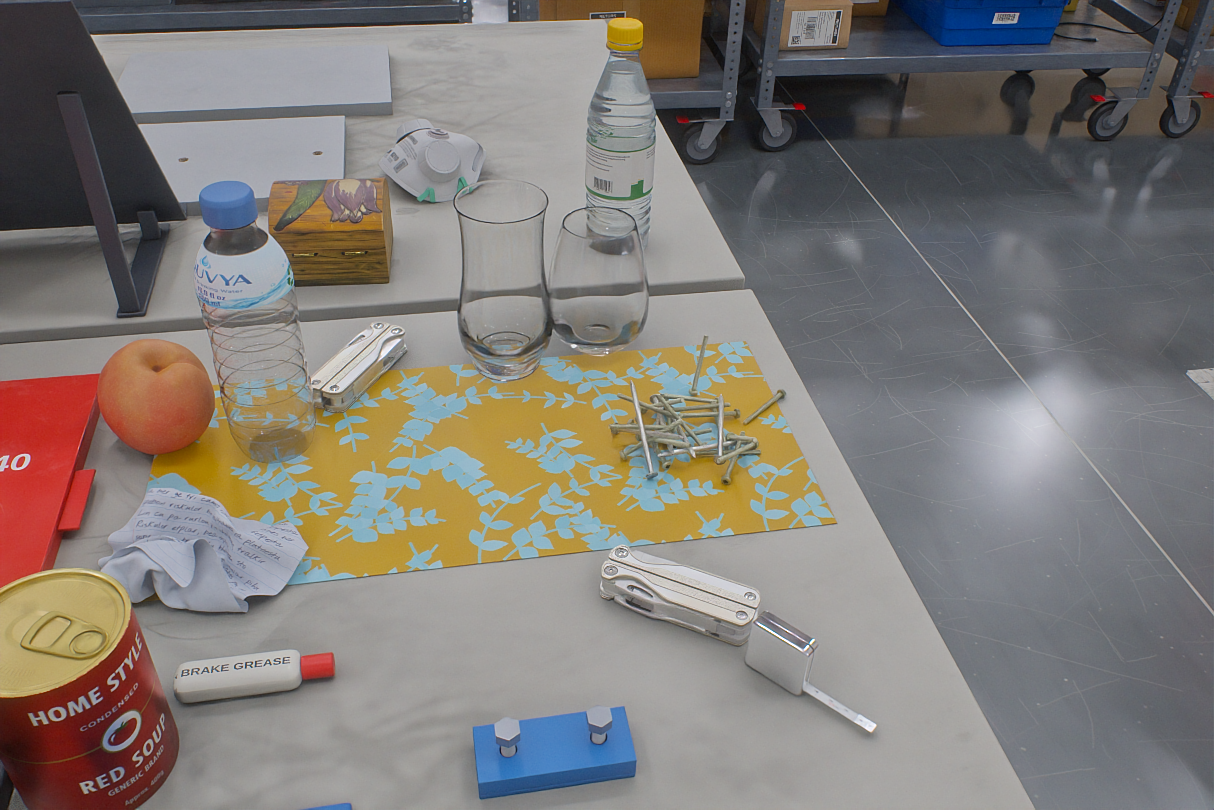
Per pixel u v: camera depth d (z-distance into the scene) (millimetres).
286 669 618
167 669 636
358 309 959
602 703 626
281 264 699
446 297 970
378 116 1285
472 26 1549
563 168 1188
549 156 1211
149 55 1377
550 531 736
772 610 686
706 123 3105
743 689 637
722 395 864
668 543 731
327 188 963
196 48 1446
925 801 582
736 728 615
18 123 862
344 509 747
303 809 562
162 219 1040
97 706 513
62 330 918
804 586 704
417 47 1474
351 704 620
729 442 805
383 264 972
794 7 3049
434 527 735
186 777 580
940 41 3193
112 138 899
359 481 770
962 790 588
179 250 1022
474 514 747
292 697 623
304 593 686
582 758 578
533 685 634
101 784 540
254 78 1326
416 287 982
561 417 836
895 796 583
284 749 595
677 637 667
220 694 612
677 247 1055
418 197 1104
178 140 1178
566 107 1324
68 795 536
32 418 793
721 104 3050
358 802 571
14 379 854
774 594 697
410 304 966
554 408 844
